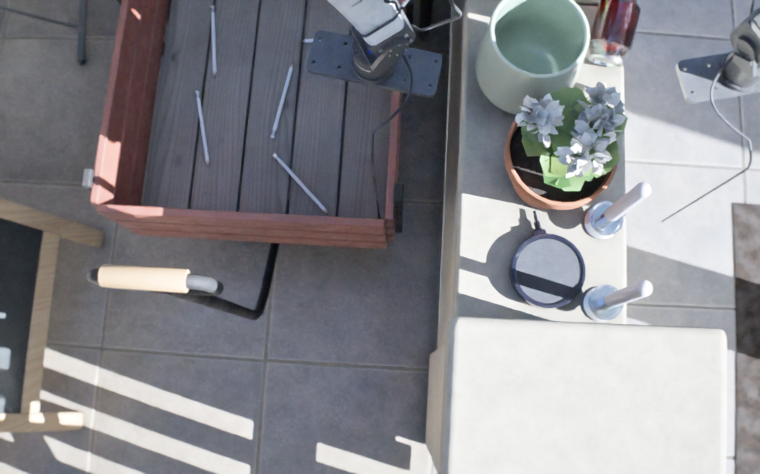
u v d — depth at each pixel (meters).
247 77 1.742
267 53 1.753
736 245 2.008
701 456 0.741
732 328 1.966
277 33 1.763
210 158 1.703
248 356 1.967
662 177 2.053
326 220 1.417
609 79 1.132
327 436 1.923
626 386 0.757
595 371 0.761
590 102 0.896
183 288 0.908
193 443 1.922
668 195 2.042
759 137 2.074
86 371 1.962
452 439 0.750
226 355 1.968
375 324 1.981
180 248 2.028
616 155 0.904
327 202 1.678
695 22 2.148
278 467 1.908
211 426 1.931
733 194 2.041
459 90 1.615
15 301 1.712
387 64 1.053
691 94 1.115
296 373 1.957
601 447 0.745
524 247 1.063
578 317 1.060
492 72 1.015
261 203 1.680
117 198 1.532
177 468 1.909
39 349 1.781
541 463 0.743
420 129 2.088
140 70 1.617
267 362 1.965
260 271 2.013
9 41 2.162
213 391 1.949
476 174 1.104
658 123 2.085
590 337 0.768
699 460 0.741
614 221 1.055
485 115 1.122
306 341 1.974
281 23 1.769
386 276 2.006
